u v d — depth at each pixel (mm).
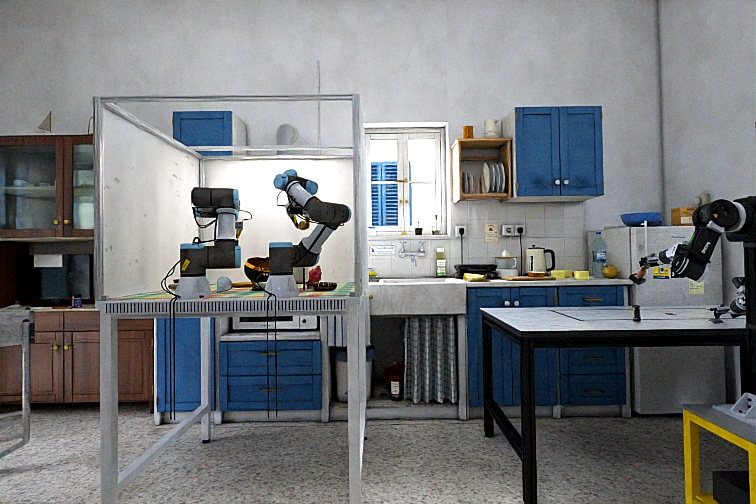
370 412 2700
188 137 2957
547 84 3301
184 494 1875
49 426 2672
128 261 1749
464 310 2633
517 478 1967
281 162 2483
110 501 1520
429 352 2666
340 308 1502
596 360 2664
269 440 2418
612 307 2425
